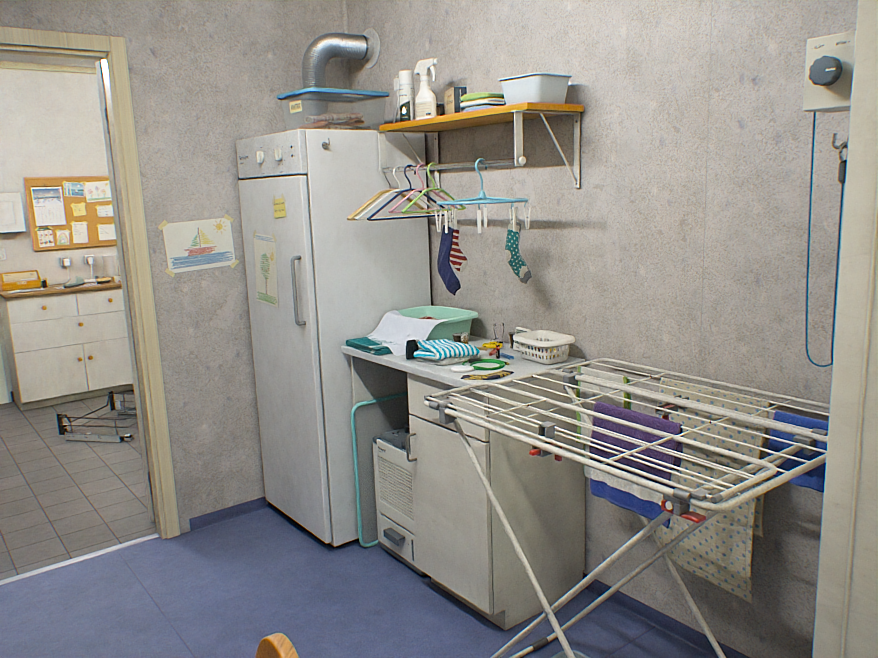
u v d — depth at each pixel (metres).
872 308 1.244
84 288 5.402
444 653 2.377
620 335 2.427
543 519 2.531
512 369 2.449
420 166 2.689
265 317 3.192
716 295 2.126
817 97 1.302
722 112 2.029
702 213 2.123
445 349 2.525
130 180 2.956
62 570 3.002
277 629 2.541
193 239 3.148
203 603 2.721
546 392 2.456
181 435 3.234
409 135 3.024
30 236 5.518
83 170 5.679
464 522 2.465
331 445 2.990
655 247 2.268
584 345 2.559
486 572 2.408
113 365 5.617
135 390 3.264
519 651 2.373
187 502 3.291
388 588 2.777
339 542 3.077
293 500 3.239
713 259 2.116
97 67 2.998
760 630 2.171
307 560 3.010
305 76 3.139
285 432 3.201
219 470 3.365
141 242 3.013
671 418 2.184
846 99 1.264
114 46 2.856
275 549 3.113
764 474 1.415
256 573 2.922
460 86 2.879
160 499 3.215
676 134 2.153
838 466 1.329
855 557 1.329
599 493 1.991
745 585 2.063
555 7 2.444
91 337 5.494
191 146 3.097
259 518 3.417
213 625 2.579
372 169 2.938
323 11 3.382
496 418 2.329
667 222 2.221
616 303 2.421
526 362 2.538
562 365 2.486
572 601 2.645
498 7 2.652
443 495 2.541
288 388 3.110
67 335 5.392
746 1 1.931
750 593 2.046
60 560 3.087
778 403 1.907
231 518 3.426
